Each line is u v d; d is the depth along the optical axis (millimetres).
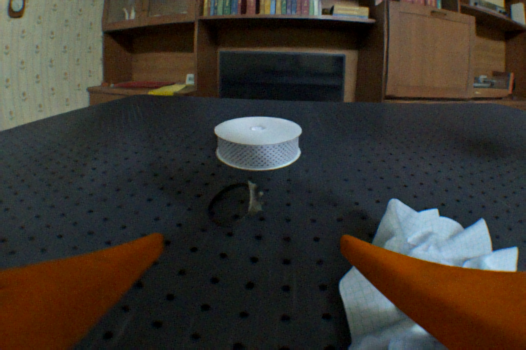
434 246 115
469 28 866
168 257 111
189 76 1322
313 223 169
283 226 165
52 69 892
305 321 72
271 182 242
